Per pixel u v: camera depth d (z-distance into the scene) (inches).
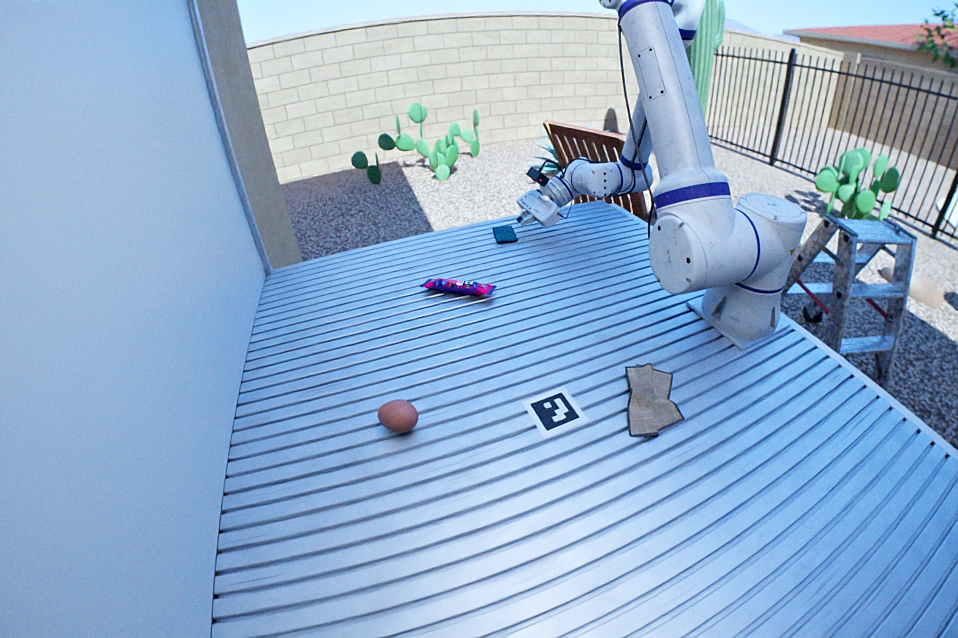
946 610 11.36
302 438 26.75
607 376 30.02
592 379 29.92
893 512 16.68
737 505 19.86
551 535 20.20
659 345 32.34
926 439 19.90
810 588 14.89
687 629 14.90
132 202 19.49
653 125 28.15
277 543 20.08
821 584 14.87
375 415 28.42
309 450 25.87
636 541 19.64
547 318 36.65
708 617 15.14
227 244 35.71
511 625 16.35
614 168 44.63
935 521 15.26
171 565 14.81
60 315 12.33
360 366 32.91
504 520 21.37
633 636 15.45
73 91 14.00
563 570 18.45
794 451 22.01
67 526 9.73
